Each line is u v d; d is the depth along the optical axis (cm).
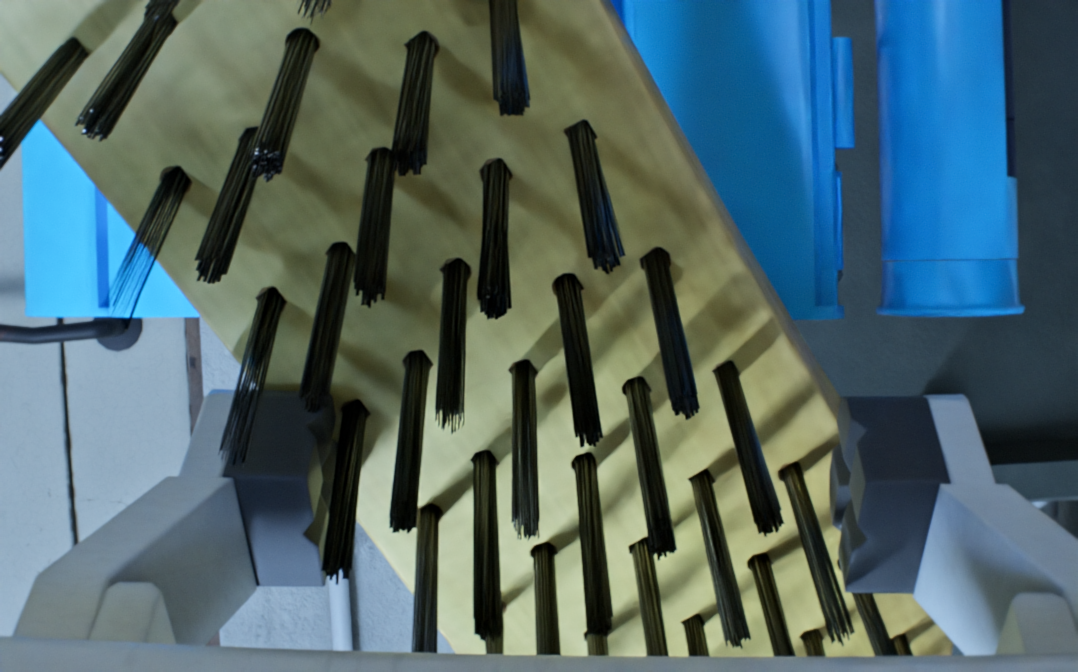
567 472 17.3
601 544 15.8
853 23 40.0
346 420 16.5
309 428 15.6
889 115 21.5
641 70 15.4
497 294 12.7
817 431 17.1
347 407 16.7
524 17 14.3
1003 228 21.0
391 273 15.8
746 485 14.7
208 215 15.4
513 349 16.4
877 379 38.7
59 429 116.5
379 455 17.1
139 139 14.9
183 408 117.4
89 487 116.9
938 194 20.9
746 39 21.2
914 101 21.0
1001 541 13.8
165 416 117.3
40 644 11.9
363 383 16.6
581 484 16.8
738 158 21.4
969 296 20.8
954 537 14.5
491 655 11.9
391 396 16.7
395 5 14.2
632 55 15.2
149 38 13.4
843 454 15.9
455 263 15.7
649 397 16.5
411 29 14.3
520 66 12.2
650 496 14.7
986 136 20.8
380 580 111.6
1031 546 13.6
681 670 11.6
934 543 14.9
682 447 17.2
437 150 15.0
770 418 17.0
